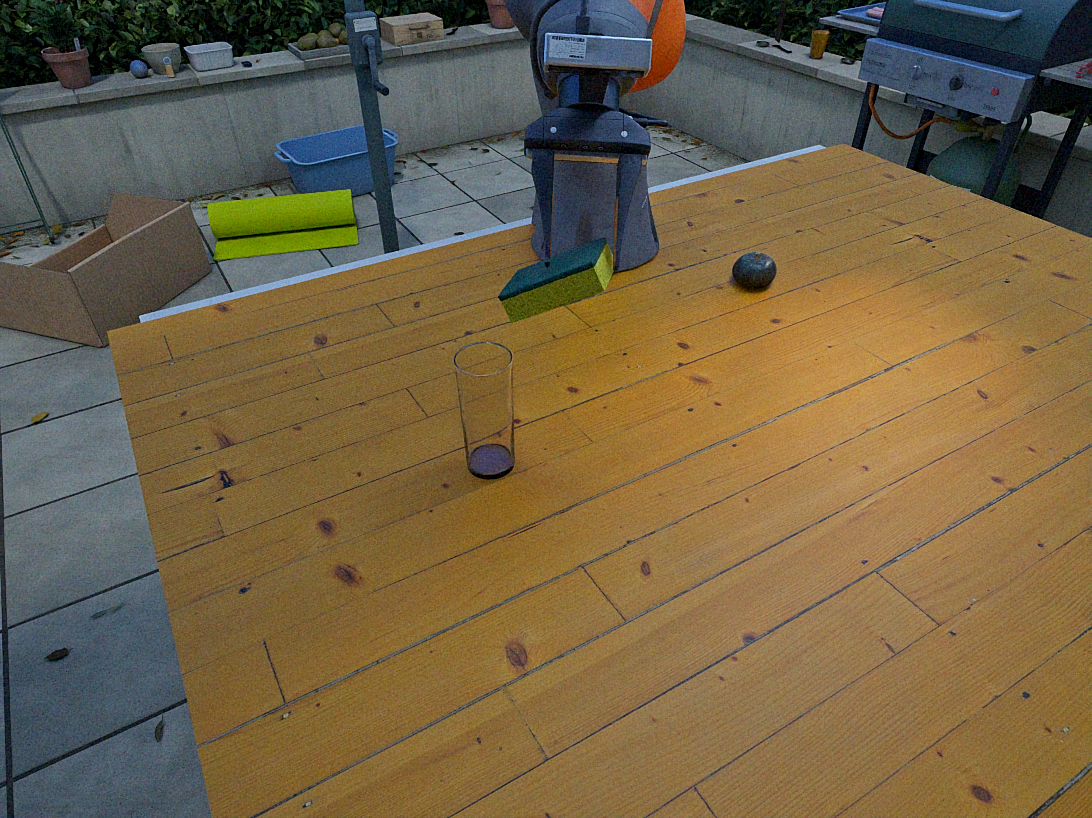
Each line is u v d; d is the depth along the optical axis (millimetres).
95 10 3447
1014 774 631
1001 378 1068
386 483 912
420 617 759
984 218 1485
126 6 3546
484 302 1247
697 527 851
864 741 654
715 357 1116
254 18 3796
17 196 3314
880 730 662
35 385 2480
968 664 712
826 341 1147
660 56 1150
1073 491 891
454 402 1036
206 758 647
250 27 3909
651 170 3919
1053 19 2120
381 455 951
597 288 670
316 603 774
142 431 993
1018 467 924
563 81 701
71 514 2018
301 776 635
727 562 811
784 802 615
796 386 1058
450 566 810
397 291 1278
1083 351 1120
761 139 3881
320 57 3638
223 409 1028
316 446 966
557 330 1178
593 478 915
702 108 4180
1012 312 1208
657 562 812
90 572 1863
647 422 998
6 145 3195
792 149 3728
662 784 627
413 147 4138
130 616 1759
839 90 3386
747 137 3961
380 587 789
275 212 3248
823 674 705
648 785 626
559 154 701
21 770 1477
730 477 915
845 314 1208
